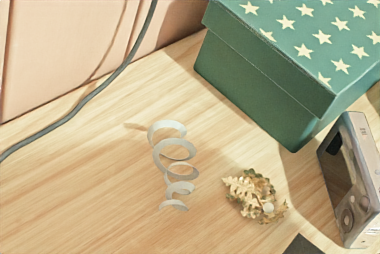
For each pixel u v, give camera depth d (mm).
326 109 506
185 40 610
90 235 464
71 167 494
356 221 492
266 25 520
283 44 511
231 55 550
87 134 516
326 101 502
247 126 564
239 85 559
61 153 499
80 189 484
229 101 577
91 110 532
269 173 539
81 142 510
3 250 440
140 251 466
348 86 503
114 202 485
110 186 492
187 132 543
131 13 533
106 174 498
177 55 595
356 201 494
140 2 538
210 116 560
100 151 509
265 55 520
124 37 552
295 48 512
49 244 451
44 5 448
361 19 557
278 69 518
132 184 498
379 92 635
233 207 509
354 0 571
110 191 490
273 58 516
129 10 528
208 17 541
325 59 513
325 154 543
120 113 537
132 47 526
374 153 502
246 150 548
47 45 483
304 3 550
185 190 498
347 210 504
